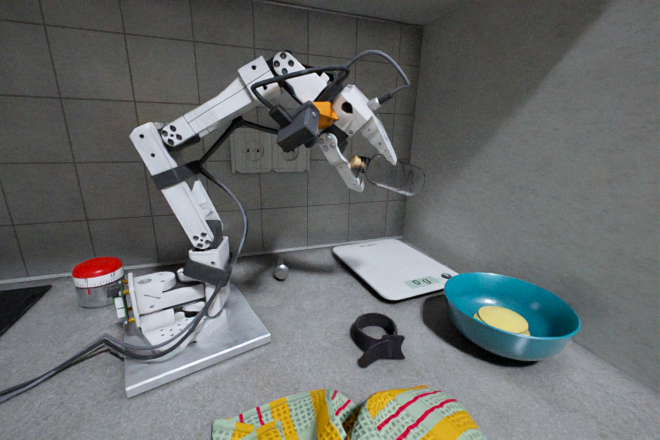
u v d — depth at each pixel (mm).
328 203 666
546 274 423
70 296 468
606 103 343
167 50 491
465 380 329
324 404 271
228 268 358
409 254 616
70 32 445
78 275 423
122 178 519
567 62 378
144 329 348
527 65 427
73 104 469
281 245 655
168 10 477
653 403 306
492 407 297
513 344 320
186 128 301
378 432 222
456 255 588
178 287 359
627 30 321
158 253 573
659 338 315
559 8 382
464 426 246
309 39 559
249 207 608
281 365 343
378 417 247
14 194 475
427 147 646
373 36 598
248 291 495
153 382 305
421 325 420
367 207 703
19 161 466
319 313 441
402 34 617
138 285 338
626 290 339
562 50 383
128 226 542
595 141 356
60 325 400
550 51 396
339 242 703
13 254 496
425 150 653
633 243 330
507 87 458
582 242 377
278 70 293
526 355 323
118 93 484
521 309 422
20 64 436
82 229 519
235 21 512
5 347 359
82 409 284
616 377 338
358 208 696
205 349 346
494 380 330
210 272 345
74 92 465
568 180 387
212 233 347
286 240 656
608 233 351
